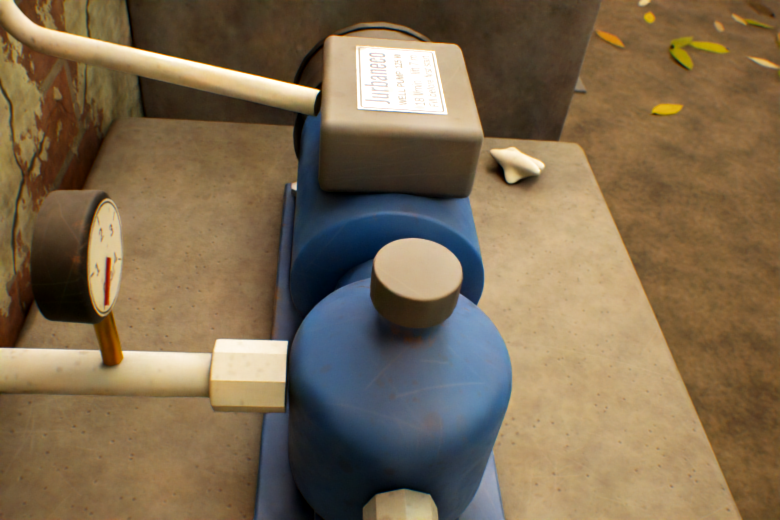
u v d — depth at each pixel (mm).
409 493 325
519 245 628
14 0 486
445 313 308
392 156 388
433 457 314
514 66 827
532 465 466
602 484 461
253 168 671
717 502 460
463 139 383
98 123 682
